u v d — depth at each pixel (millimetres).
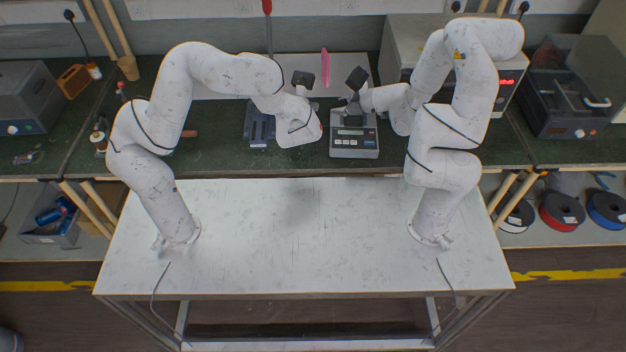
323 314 1683
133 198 1135
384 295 970
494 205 1446
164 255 1011
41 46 1674
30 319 1670
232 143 1313
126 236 1049
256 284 956
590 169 1274
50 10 1506
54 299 1731
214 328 1646
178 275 973
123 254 1013
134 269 984
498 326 1639
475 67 706
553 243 1726
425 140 782
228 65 743
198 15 1544
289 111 963
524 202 1800
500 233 1765
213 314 1686
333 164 1246
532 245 1728
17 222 1870
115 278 968
